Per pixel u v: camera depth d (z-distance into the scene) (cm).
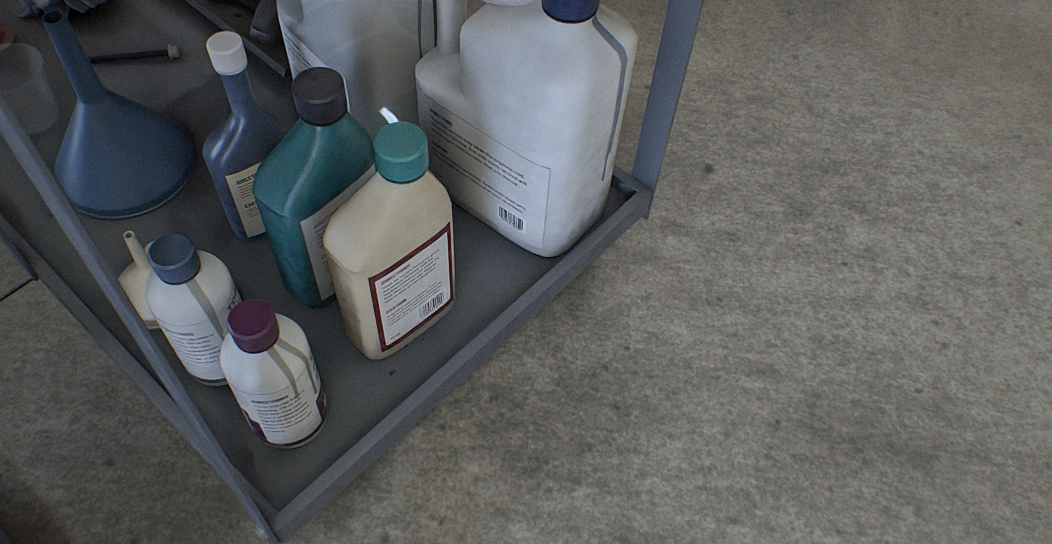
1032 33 133.6
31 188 91.7
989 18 135.3
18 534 88.0
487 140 79.4
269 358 66.1
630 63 73.8
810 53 130.0
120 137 86.3
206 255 71.9
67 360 98.9
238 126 78.1
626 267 107.8
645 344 101.8
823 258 109.2
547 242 85.7
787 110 123.3
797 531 90.0
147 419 95.2
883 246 110.5
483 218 89.4
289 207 71.5
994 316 105.1
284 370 66.5
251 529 88.8
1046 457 95.2
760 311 104.7
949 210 114.0
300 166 71.1
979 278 108.1
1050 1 137.9
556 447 94.5
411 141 65.7
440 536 88.9
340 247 69.1
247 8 106.5
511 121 75.4
